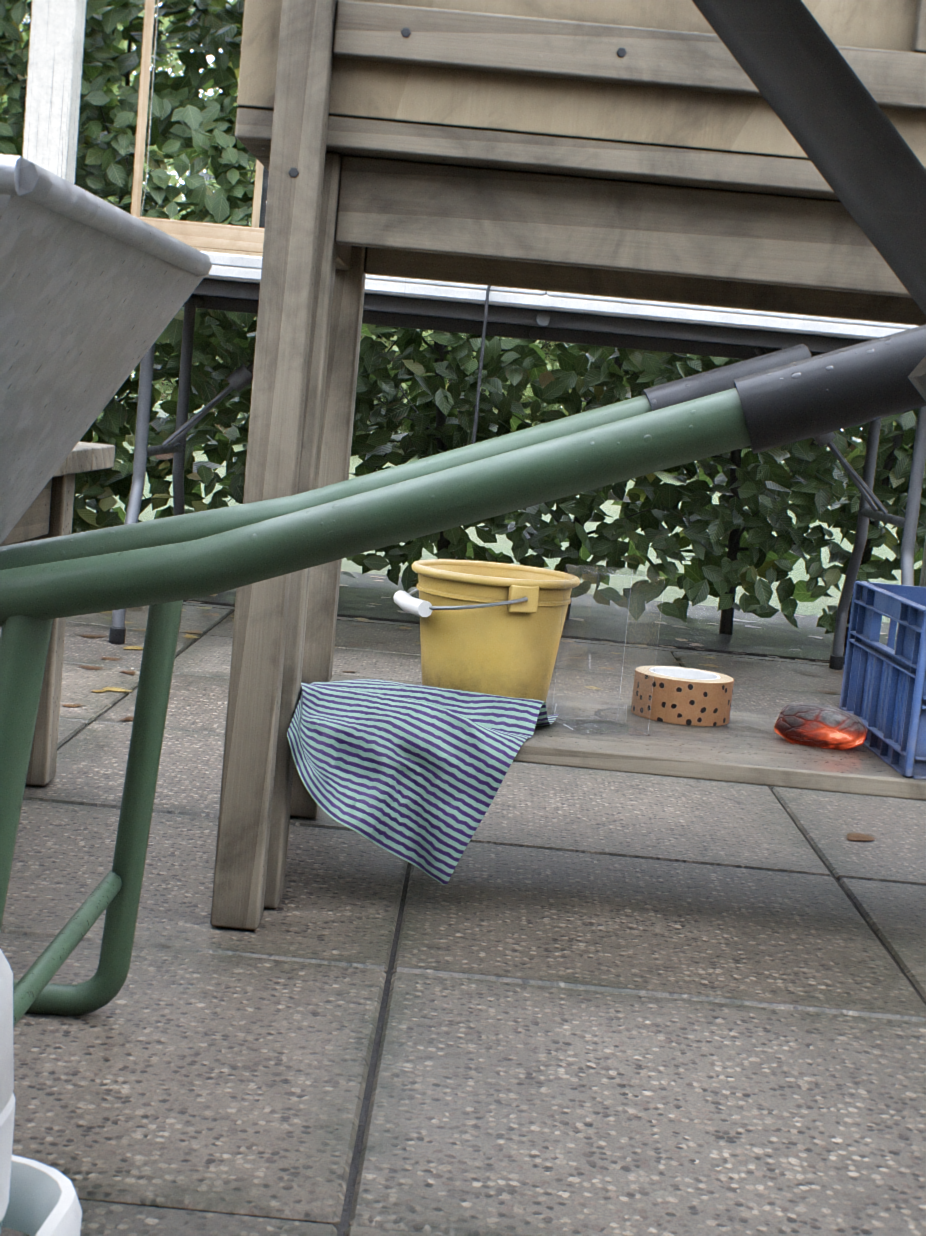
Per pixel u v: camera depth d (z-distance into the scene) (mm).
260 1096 1284
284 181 1582
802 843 2242
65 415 1226
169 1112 1241
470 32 1586
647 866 2054
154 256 1178
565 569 4386
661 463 849
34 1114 1217
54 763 2194
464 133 1619
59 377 1142
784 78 365
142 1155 1169
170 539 1322
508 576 2070
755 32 364
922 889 2067
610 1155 1239
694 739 1884
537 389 4305
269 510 1339
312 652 2098
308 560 874
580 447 849
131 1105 1247
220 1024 1421
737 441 843
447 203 1670
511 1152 1229
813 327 3208
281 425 1608
